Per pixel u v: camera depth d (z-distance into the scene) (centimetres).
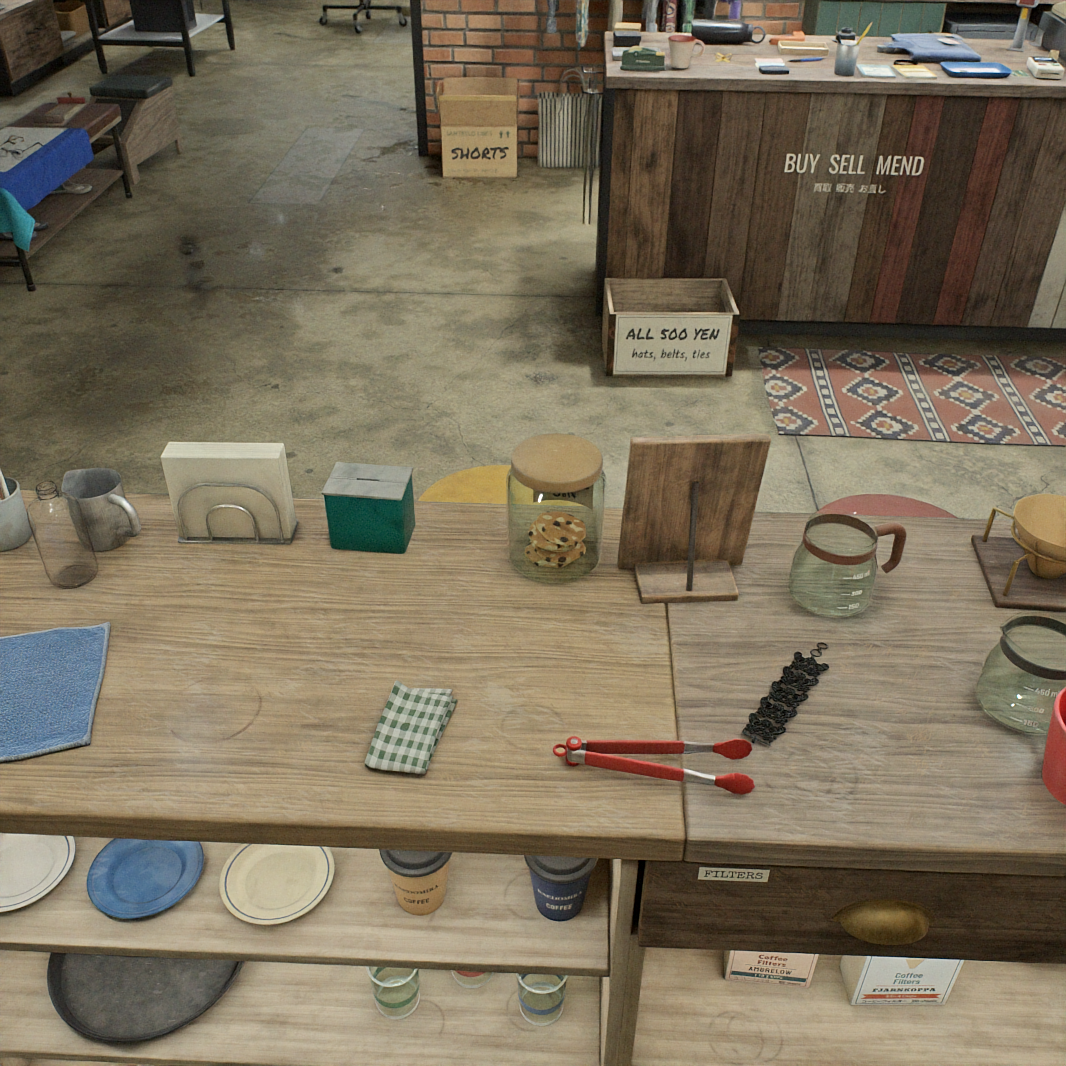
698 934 112.3
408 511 135.9
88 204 470.4
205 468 131.6
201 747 109.5
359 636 123.5
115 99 531.9
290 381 364.9
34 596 128.8
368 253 458.7
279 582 131.4
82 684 116.1
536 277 439.2
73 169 447.5
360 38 804.6
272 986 147.8
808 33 506.5
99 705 114.2
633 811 103.4
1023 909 107.4
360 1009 145.3
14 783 105.5
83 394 356.4
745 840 100.9
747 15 522.4
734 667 119.8
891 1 483.1
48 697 114.5
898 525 126.5
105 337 391.1
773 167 358.1
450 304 416.9
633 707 114.7
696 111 348.3
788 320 391.2
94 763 107.6
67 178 442.5
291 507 138.0
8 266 418.4
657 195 365.6
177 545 137.3
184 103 652.1
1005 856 100.6
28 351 381.5
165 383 363.0
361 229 481.7
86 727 110.8
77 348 383.7
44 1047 140.5
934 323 389.5
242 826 102.7
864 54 368.7
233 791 104.9
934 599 129.8
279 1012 144.8
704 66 352.0
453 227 484.7
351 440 334.0
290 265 447.3
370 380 366.0
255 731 111.4
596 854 103.0
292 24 844.4
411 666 119.5
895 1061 136.0
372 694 115.9
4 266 418.6
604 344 377.8
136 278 435.0
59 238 470.1
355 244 466.9
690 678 118.3
